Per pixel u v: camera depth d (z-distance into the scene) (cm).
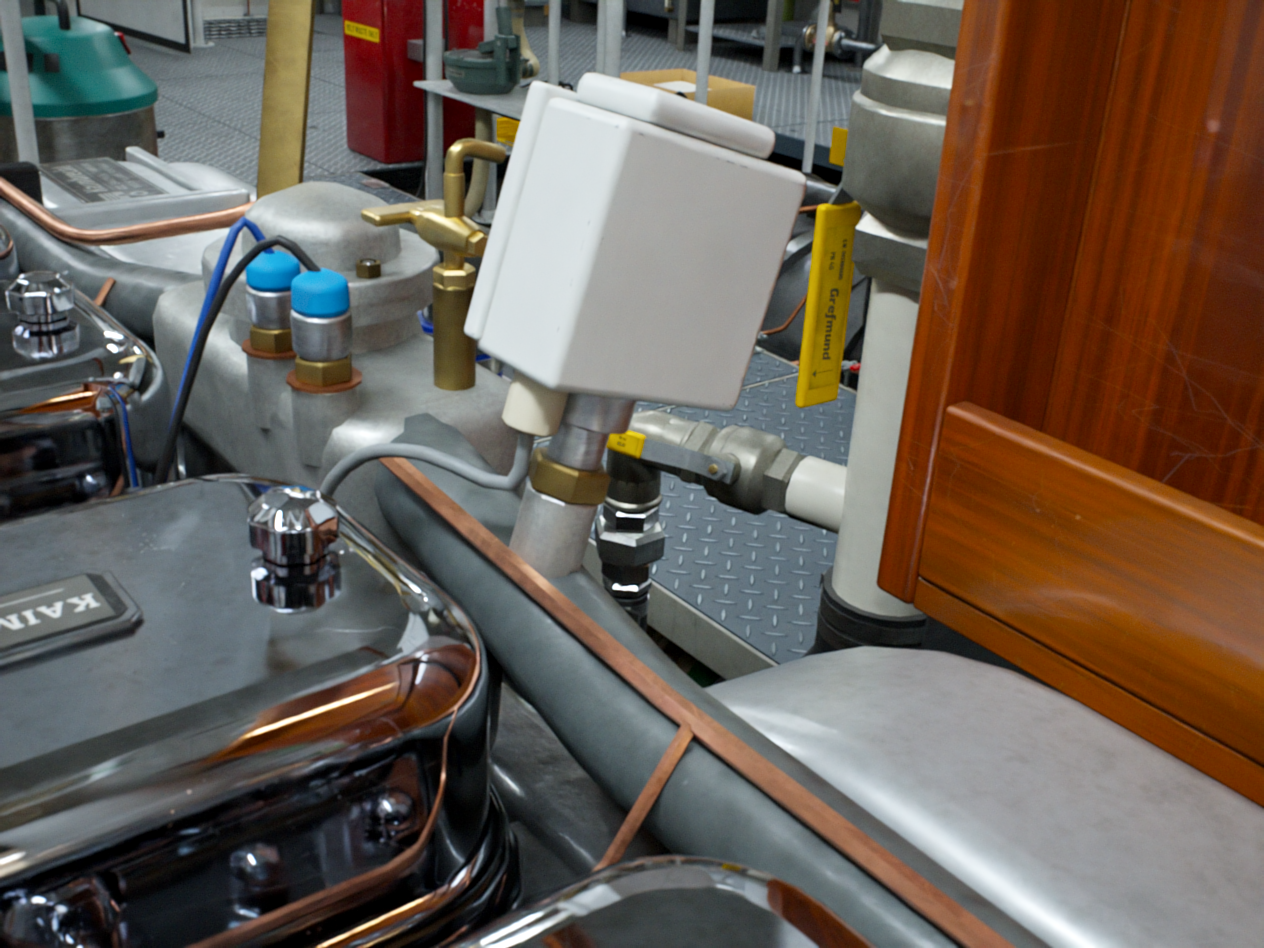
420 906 40.2
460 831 40.8
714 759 40.6
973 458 59.3
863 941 29.6
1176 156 57.7
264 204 61.4
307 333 53.3
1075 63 56.8
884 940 35.0
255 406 58.7
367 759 37.0
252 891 36.1
